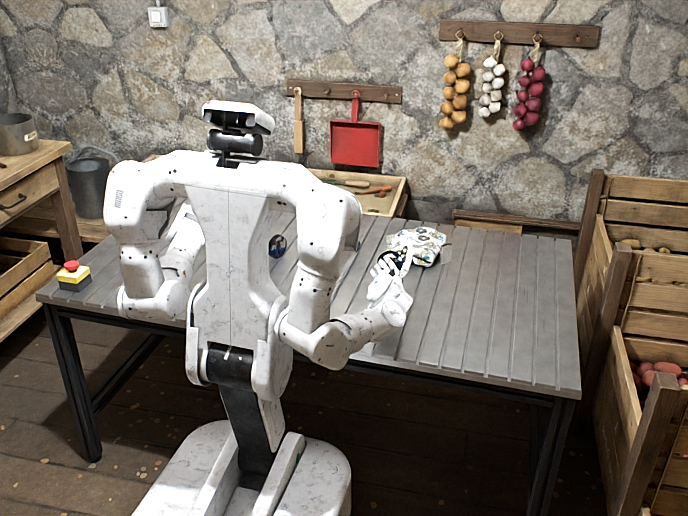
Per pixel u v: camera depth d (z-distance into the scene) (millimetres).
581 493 2176
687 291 2055
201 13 2808
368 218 2379
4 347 2855
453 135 2818
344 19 2686
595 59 2543
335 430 2426
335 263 1254
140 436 2392
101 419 2468
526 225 2947
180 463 1795
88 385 2638
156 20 2810
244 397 1556
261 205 1315
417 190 2982
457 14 2578
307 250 1260
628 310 2137
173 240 1665
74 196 3064
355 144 2892
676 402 1467
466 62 2661
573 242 2936
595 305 2478
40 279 2844
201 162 1343
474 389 1659
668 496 1631
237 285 1404
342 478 1752
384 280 1615
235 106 1286
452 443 2372
